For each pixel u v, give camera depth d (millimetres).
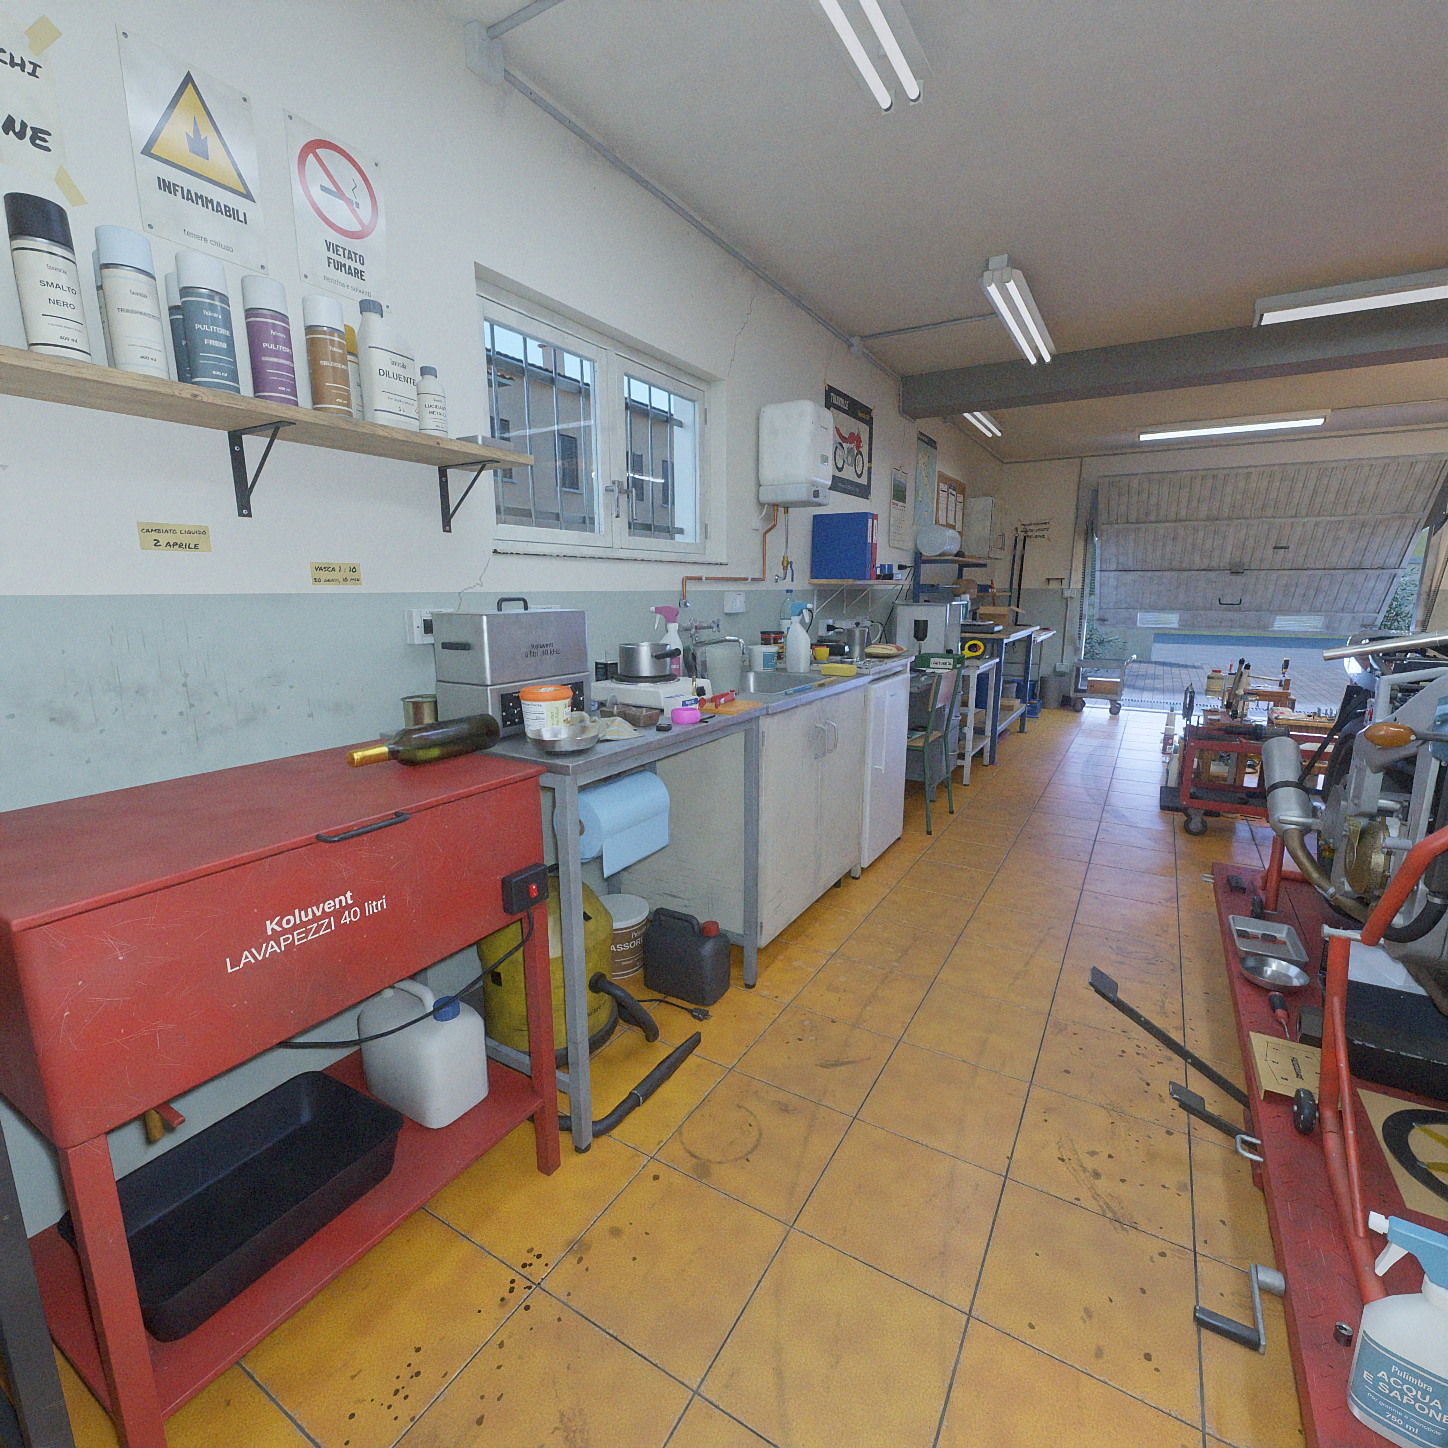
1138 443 6514
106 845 935
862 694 2775
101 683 1216
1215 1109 1693
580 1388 1102
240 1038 930
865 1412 1071
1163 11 1623
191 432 1290
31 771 1150
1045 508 7197
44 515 1133
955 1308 1228
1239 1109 1693
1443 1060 1556
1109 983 1706
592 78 1841
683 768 2262
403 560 1675
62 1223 1066
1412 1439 847
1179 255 2817
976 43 1719
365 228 1518
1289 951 2020
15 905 760
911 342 3828
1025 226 2593
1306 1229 1150
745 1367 1132
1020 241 2706
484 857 1251
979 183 2317
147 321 1068
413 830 1122
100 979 796
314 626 1513
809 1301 1236
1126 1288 1260
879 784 3060
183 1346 985
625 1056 1879
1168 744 5245
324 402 1307
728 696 2005
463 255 1729
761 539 3140
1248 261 2868
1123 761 5063
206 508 1322
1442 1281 823
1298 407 5198
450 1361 1140
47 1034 764
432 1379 1114
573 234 2024
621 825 1528
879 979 2250
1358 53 1749
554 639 1670
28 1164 1197
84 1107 795
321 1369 1128
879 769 3040
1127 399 4985
